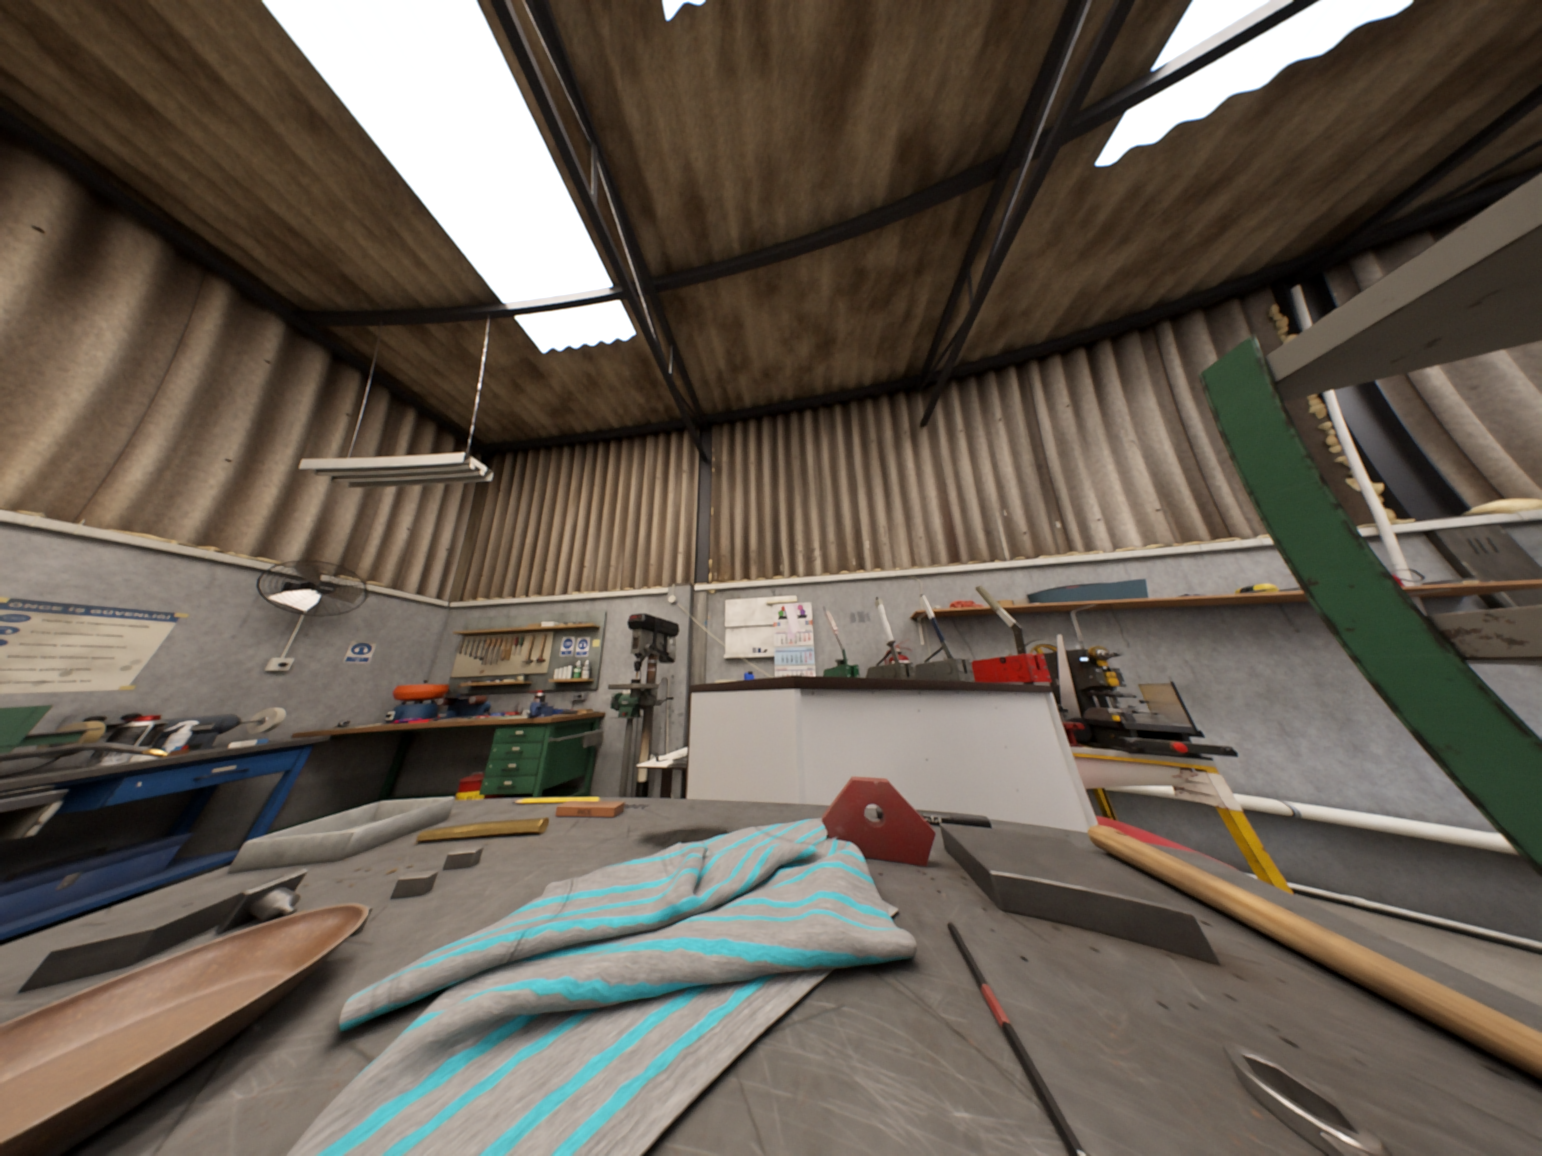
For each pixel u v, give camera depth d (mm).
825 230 2595
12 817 1025
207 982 282
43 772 2306
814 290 2956
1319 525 369
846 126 2303
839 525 3534
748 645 3259
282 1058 224
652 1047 185
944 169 2452
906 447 3577
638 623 2506
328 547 3308
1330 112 2642
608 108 2259
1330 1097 201
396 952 278
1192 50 2295
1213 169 2713
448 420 4302
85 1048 262
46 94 2658
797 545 3517
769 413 4094
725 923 239
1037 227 2763
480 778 2778
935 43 2134
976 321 3227
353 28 2212
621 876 311
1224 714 2568
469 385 3849
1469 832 2297
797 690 698
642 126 2292
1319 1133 190
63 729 2399
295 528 3167
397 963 267
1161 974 257
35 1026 267
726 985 212
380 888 369
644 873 313
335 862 447
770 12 2029
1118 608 2799
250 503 3017
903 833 356
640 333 3211
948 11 2072
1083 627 2818
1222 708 2577
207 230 3035
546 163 2439
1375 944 340
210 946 292
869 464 3635
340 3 2162
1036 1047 198
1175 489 3037
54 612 2476
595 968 209
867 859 356
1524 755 316
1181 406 3205
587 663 3430
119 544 2612
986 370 3655
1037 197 2616
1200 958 276
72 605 2507
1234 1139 185
